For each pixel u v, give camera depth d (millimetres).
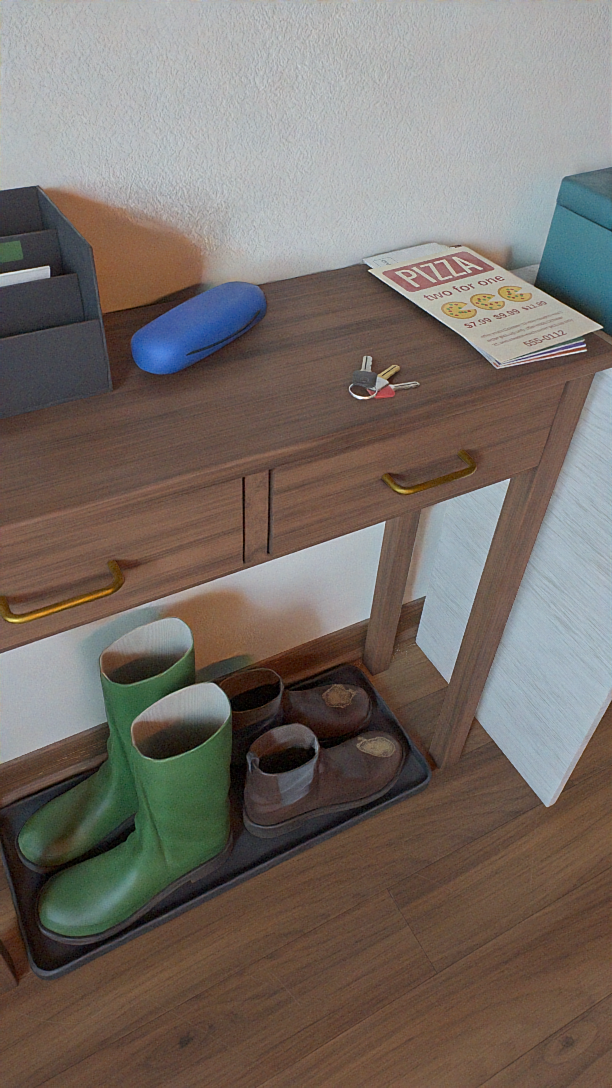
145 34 682
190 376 722
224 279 867
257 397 703
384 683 1462
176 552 686
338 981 1098
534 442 843
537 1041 1060
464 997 1092
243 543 731
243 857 1211
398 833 1255
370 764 1277
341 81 791
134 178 753
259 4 711
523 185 987
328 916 1159
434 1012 1077
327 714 1330
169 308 811
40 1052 1024
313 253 901
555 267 950
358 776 1253
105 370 681
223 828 1139
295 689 1417
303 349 766
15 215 693
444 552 1341
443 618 1411
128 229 781
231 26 711
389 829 1259
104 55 678
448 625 1403
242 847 1222
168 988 1082
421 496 807
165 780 959
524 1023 1074
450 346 784
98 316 648
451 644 1414
